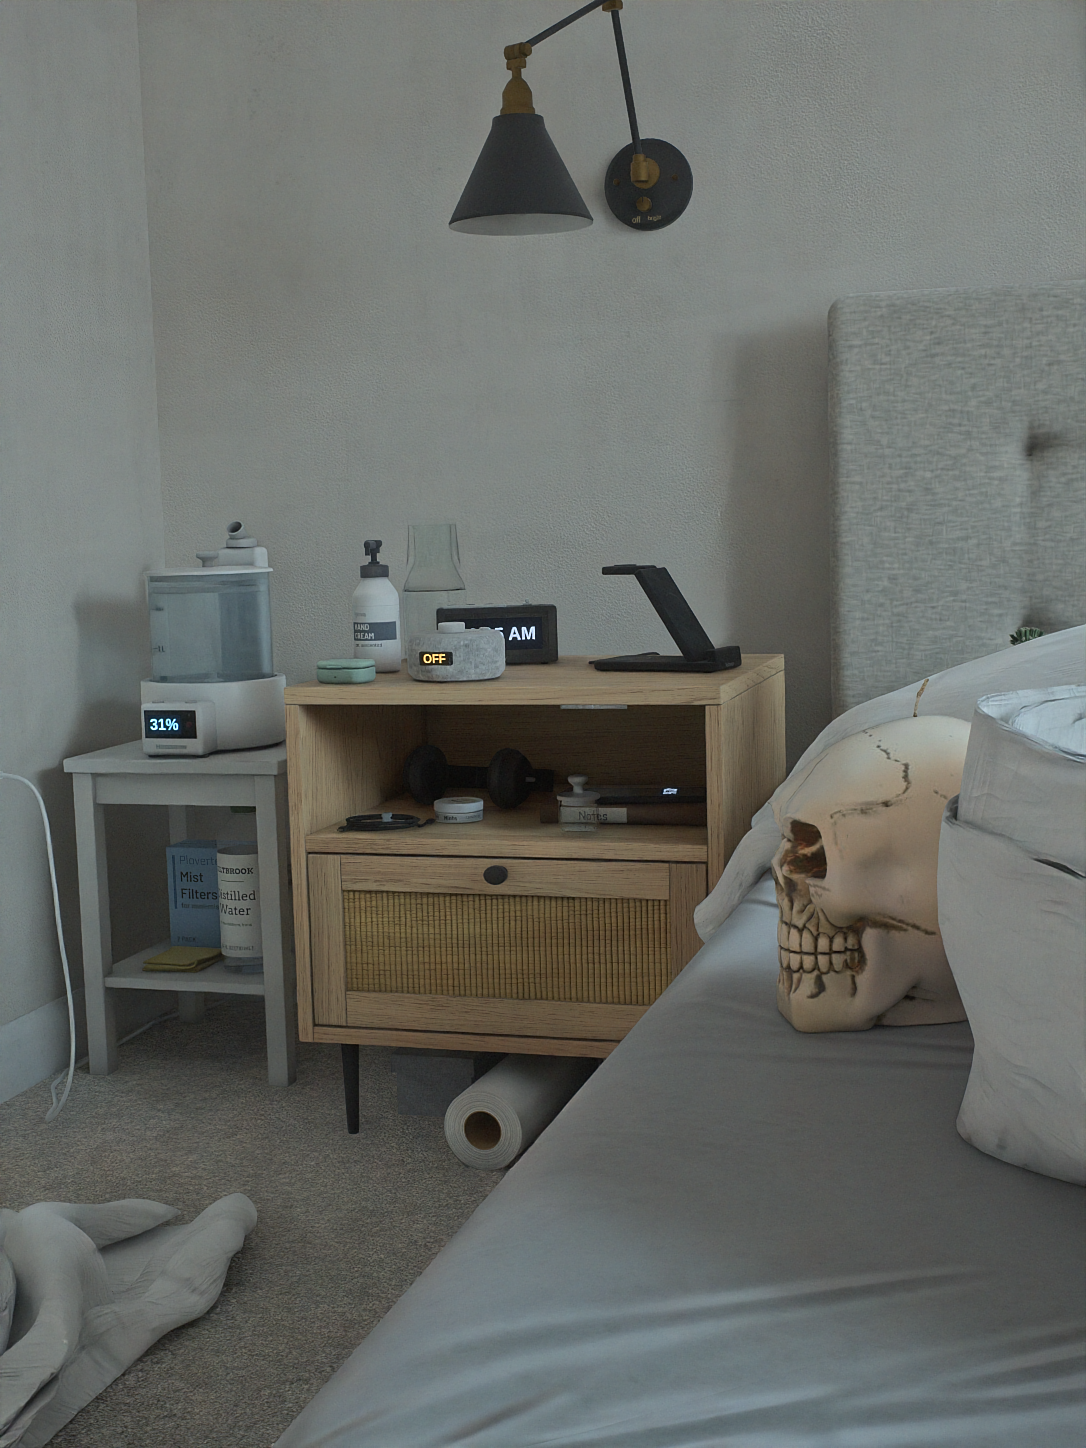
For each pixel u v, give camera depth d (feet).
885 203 8.048
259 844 7.763
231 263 8.923
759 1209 2.260
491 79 8.466
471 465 8.706
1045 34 7.789
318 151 8.736
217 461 9.063
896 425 7.727
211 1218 5.866
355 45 8.626
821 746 4.519
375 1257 6.027
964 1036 2.964
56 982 8.254
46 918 8.172
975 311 7.584
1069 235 7.854
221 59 8.817
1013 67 7.839
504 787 7.396
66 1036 8.248
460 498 8.739
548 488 8.615
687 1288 2.036
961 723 3.031
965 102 7.908
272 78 8.757
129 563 8.864
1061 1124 2.169
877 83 7.999
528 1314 1.975
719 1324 1.945
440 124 8.557
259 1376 5.213
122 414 8.794
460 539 8.763
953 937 2.417
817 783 2.982
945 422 7.677
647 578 7.149
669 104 8.256
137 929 8.955
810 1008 2.990
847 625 7.883
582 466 8.558
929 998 3.015
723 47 8.162
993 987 2.312
